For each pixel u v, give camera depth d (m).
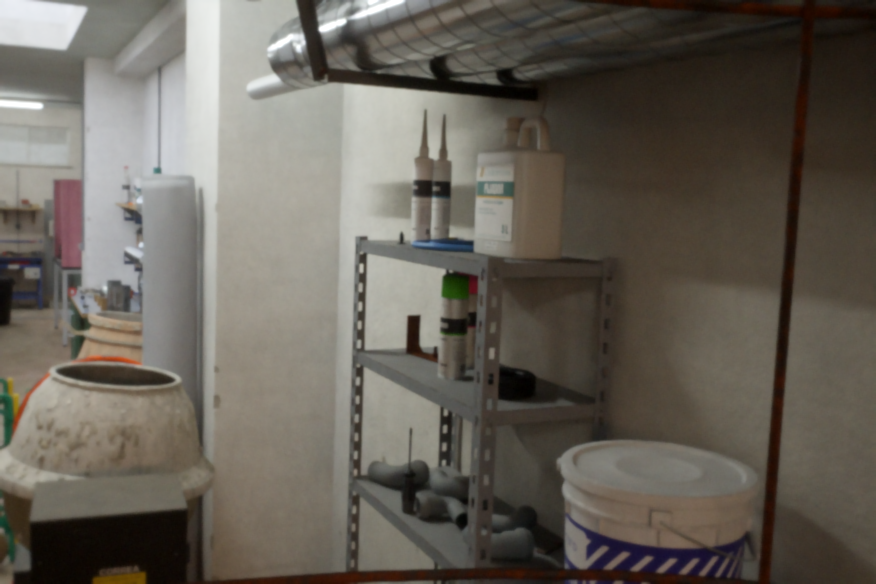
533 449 2.189
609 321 1.866
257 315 3.316
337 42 1.912
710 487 1.367
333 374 3.468
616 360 1.890
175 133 6.561
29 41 7.222
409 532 2.081
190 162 3.629
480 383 1.760
